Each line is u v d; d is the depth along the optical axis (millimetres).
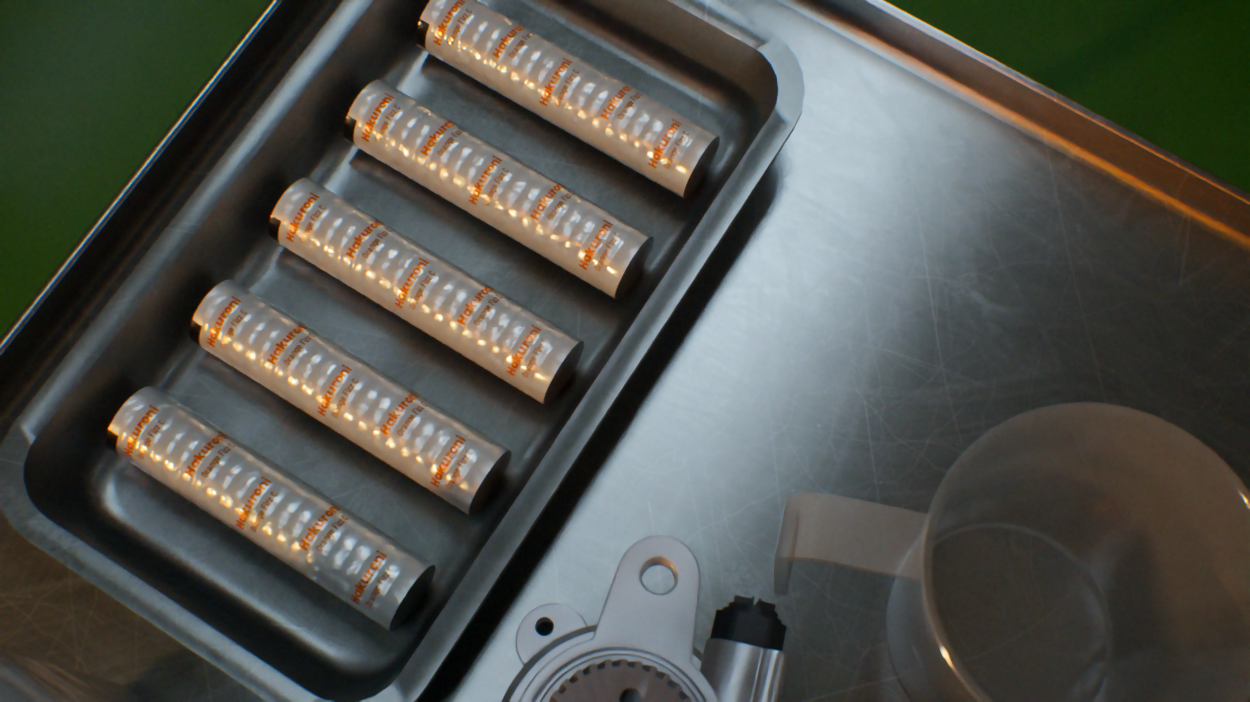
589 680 380
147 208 541
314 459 515
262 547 489
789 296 532
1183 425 517
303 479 513
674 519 508
